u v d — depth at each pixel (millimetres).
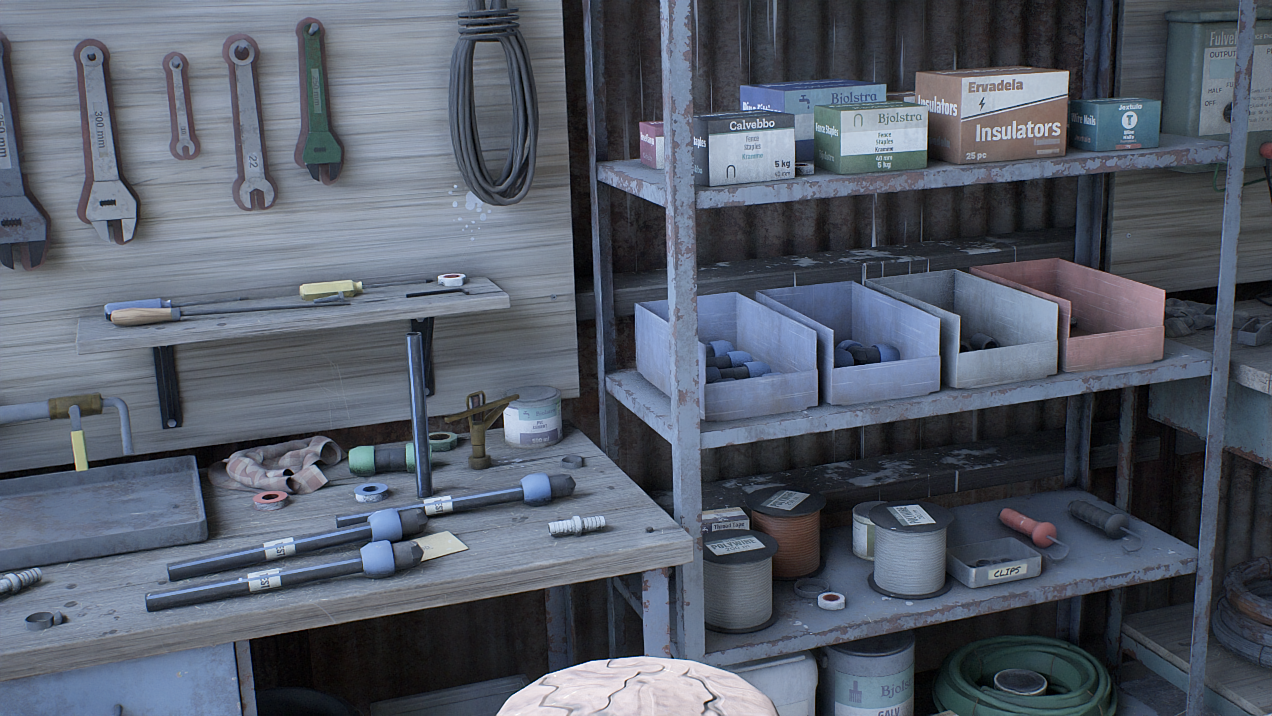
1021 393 2447
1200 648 2718
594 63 2483
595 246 2546
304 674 2626
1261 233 3037
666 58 2105
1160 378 2538
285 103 2314
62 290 2269
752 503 2651
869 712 2670
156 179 2276
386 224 2415
